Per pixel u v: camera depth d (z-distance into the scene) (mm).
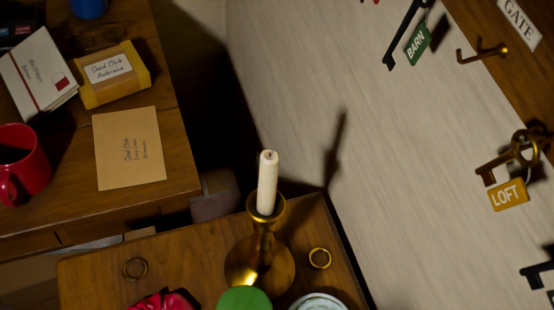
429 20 521
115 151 1014
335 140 851
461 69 490
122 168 996
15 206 908
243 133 1594
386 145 677
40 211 942
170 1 1363
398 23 579
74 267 821
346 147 812
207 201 1819
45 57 1055
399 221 691
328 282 834
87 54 1133
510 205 395
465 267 561
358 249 864
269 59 1122
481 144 487
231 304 685
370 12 636
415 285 689
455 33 486
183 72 1577
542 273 446
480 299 548
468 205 529
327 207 909
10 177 902
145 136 1035
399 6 569
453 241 573
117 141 1025
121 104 1072
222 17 1456
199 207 1805
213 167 1889
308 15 839
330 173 911
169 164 1007
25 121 1015
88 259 829
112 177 984
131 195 969
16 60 1072
